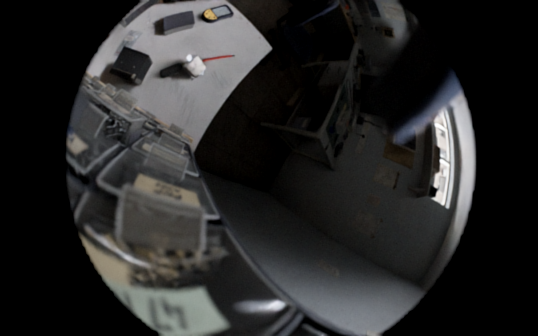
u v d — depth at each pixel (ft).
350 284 1.036
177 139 0.545
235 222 1.839
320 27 3.322
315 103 4.940
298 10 1.262
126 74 0.257
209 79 0.911
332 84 3.092
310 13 1.080
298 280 1.041
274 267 1.177
